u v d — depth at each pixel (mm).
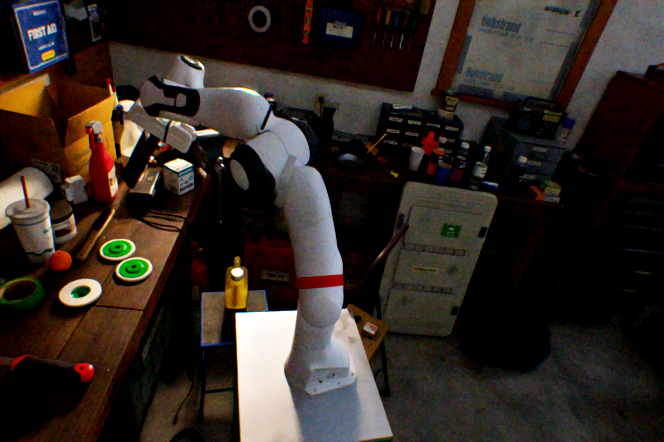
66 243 1257
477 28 2246
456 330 2622
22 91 1469
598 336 2809
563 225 2682
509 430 2094
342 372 1181
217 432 1833
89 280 1131
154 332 1665
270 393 1131
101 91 1590
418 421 2049
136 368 1486
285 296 2496
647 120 2119
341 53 2258
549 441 2082
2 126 1342
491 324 2368
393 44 2242
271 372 1186
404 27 2164
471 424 2085
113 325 1043
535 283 2719
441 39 2260
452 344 2517
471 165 2436
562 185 2701
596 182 2275
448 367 2364
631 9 2217
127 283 1167
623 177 2242
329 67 2296
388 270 2289
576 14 2228
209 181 1945
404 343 2457
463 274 2331
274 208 2429
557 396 2326
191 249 1968
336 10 2082
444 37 2254
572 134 2598
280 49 2234
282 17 2148
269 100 1988
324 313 919
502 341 2321
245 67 2303
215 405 1935
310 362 1115
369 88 2393
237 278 1550
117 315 1070
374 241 2922
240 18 2144
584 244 2476
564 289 2627
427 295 2374
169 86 982
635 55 2348
